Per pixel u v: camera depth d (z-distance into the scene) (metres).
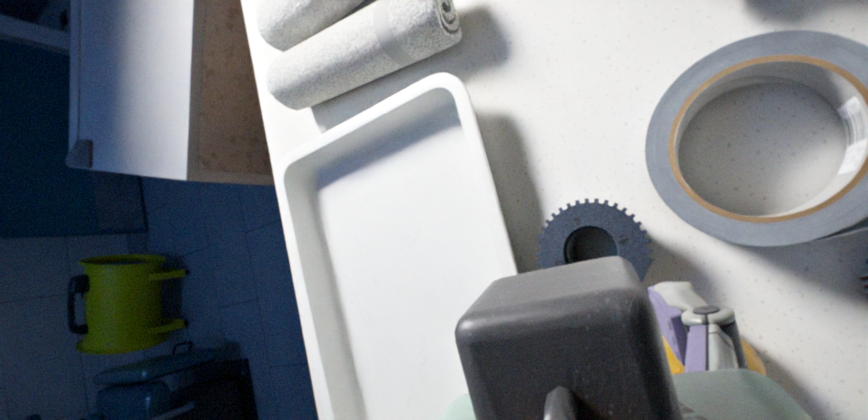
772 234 0.229
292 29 0.426
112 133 0.815
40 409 2.091
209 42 0.690
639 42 0.299
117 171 0.809
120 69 0.791
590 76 0.316
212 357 1.857
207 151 0.709
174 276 2.158
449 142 0.376
